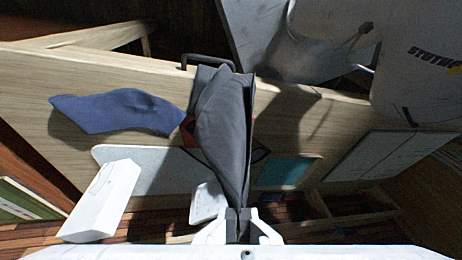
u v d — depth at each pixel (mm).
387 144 426
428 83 147
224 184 120
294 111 296
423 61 138
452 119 161
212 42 803
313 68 424
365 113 334
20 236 385
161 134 282
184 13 704
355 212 667
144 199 438
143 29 552
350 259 62
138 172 322
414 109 171
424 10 121
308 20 276
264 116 292
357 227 613
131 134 271
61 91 203
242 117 167
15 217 367
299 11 297
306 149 394
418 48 135
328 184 586
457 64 128
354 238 573
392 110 188
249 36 344
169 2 670
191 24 736
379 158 479
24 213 362
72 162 294
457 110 155
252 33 341
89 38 304
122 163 296
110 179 270
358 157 453
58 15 642
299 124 324
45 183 338
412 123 183
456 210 503
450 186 518
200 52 827
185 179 393
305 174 469
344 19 199
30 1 603
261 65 394
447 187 524
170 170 356
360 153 439
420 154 503
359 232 596
